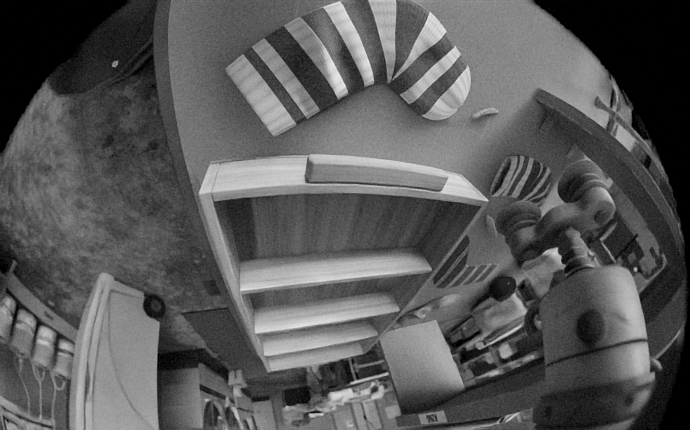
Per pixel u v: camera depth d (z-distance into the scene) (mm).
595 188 50
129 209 840
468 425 328
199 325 1995
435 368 605
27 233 516
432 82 118
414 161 196
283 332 462
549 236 80
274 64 95
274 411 6695
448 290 511
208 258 243
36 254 658
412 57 99
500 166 209
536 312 82
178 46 65
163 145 671
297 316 357
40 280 810
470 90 128
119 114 460
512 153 193
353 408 7140
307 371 4663
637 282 1738
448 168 208
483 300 635
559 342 56
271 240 240
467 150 189
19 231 454
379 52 97
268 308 357
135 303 1277
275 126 132
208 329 2112
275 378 4740
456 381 588
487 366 4433
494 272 498
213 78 96
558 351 55
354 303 387
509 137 172
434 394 559
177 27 51
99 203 723
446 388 573
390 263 286
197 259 1305
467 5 51
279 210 209
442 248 267
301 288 337
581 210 60
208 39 69
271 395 6983
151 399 1097
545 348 67
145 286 1342
